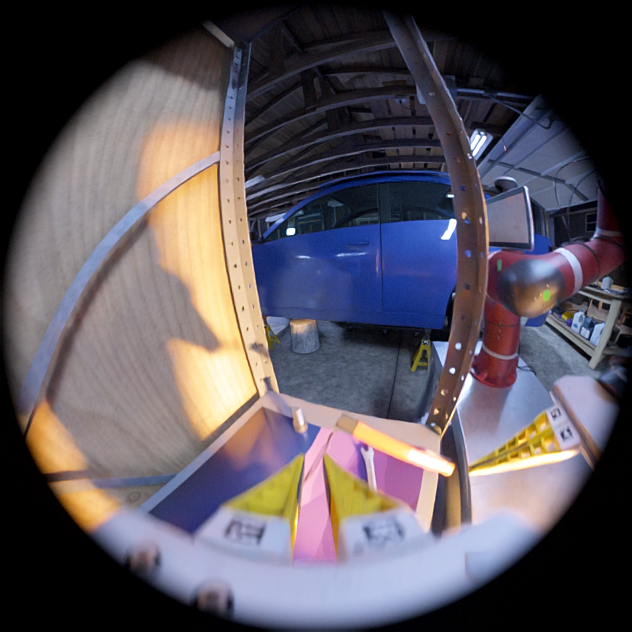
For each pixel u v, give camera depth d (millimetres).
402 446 181
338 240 1328
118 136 87
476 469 121
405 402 1088
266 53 616
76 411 93
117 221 162
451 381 281
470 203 183
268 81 633
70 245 91
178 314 305
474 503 129
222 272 395
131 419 193
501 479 139
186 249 305
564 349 839
